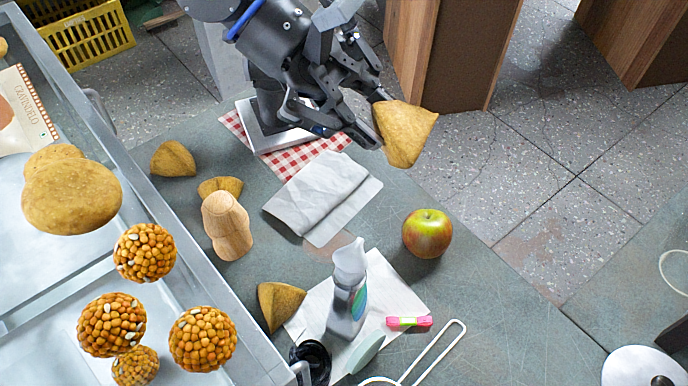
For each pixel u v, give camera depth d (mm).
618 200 1865
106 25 2392
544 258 1721
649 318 710
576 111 2127
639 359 546
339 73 506
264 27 460
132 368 459
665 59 2089
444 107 2064
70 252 570
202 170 849
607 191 1888
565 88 2206
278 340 684
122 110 2090
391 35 2216
